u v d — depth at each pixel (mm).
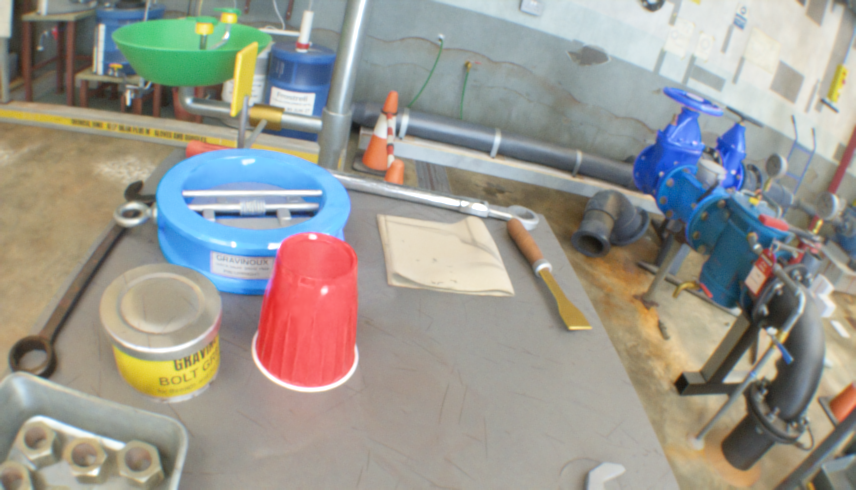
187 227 408
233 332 397
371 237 588
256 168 568
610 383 459
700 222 1741
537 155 3082
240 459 294
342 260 362
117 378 312
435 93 3160
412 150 2959
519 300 551
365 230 598
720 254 1590
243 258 424
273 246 423
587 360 484
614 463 367
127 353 278
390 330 455
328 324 347
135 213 486
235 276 433
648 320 2063
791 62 3121
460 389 411
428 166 2950
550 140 3403
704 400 1643
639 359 1795
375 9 2828
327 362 364
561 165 3143
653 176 2112
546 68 3116
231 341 387
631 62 3115
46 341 296
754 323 1471
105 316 286
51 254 1407
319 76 2454
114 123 2241
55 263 1379
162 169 598
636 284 2329
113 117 2232
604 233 2309
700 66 3142
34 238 1437
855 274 3101
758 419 1209
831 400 1731
